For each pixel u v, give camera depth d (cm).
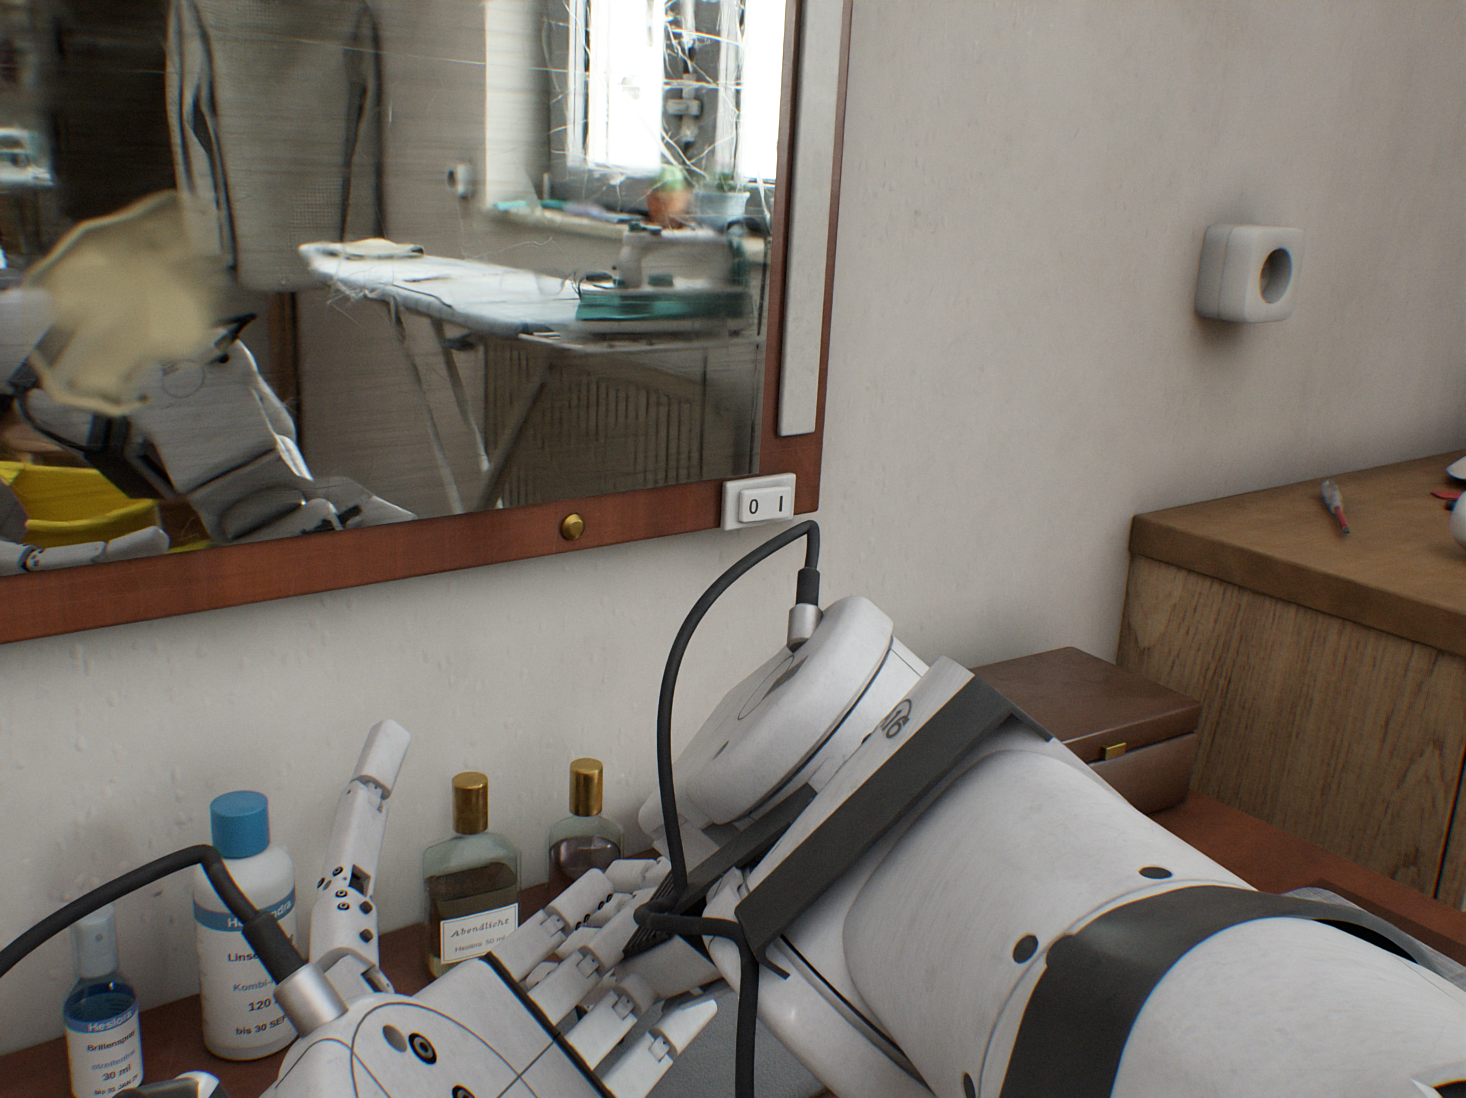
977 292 89.8
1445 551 100.3
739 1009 32.1
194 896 62.4
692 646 82.8
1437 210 122.0
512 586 74.1
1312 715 97.0
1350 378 120.4
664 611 80.8
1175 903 24.7
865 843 31.8
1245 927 22.6
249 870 61.8
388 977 70.5
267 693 67.2
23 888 62.5
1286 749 99.0
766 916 32.5
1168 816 91.5
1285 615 97.6
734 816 41.0
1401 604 90.4
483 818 69.0
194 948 68.3
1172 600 104.9
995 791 31.2
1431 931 79.5
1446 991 22.4
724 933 33.1
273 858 62.8
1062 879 27.0
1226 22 98.0
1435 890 92.3
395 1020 31.3
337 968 41.6
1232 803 103.1
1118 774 87.9
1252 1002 20.9
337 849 46.8
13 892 62.2
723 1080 63.6
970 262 88.7
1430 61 115.2
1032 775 31.1
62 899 63.7
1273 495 114.1
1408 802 92.4
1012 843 29.0
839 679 39.8
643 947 52.5
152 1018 66.4
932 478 91.7
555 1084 35.0
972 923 27.8
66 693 61.4
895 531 90.8
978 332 90.8
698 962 49.6
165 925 67.0
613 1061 64.6
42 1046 64.1
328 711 69.4
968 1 82.9
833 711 39.5
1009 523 97.6
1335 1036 19.8
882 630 41.6
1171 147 97.8
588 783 73.1
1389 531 104.9
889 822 31.8
